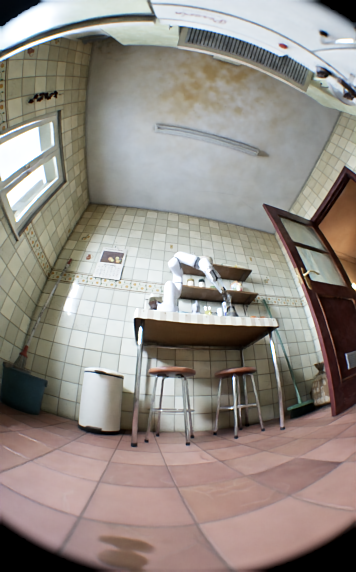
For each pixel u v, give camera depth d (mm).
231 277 2042
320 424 601
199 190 2346
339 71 126
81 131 1523
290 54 178
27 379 787
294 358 1607
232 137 1738
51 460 268
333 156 1483
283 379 1455
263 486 218
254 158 1924
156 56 967
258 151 1806
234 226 2756
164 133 1731
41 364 1140
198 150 1900
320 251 1558
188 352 1498
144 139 1780
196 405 1234
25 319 1231
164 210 2610
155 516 136
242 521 104
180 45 498
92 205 2440
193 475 345
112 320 1533
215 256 2256
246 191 2317
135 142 1803
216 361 1489
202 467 408
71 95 1010
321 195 1801
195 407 1223
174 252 2160
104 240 2067
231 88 1256
